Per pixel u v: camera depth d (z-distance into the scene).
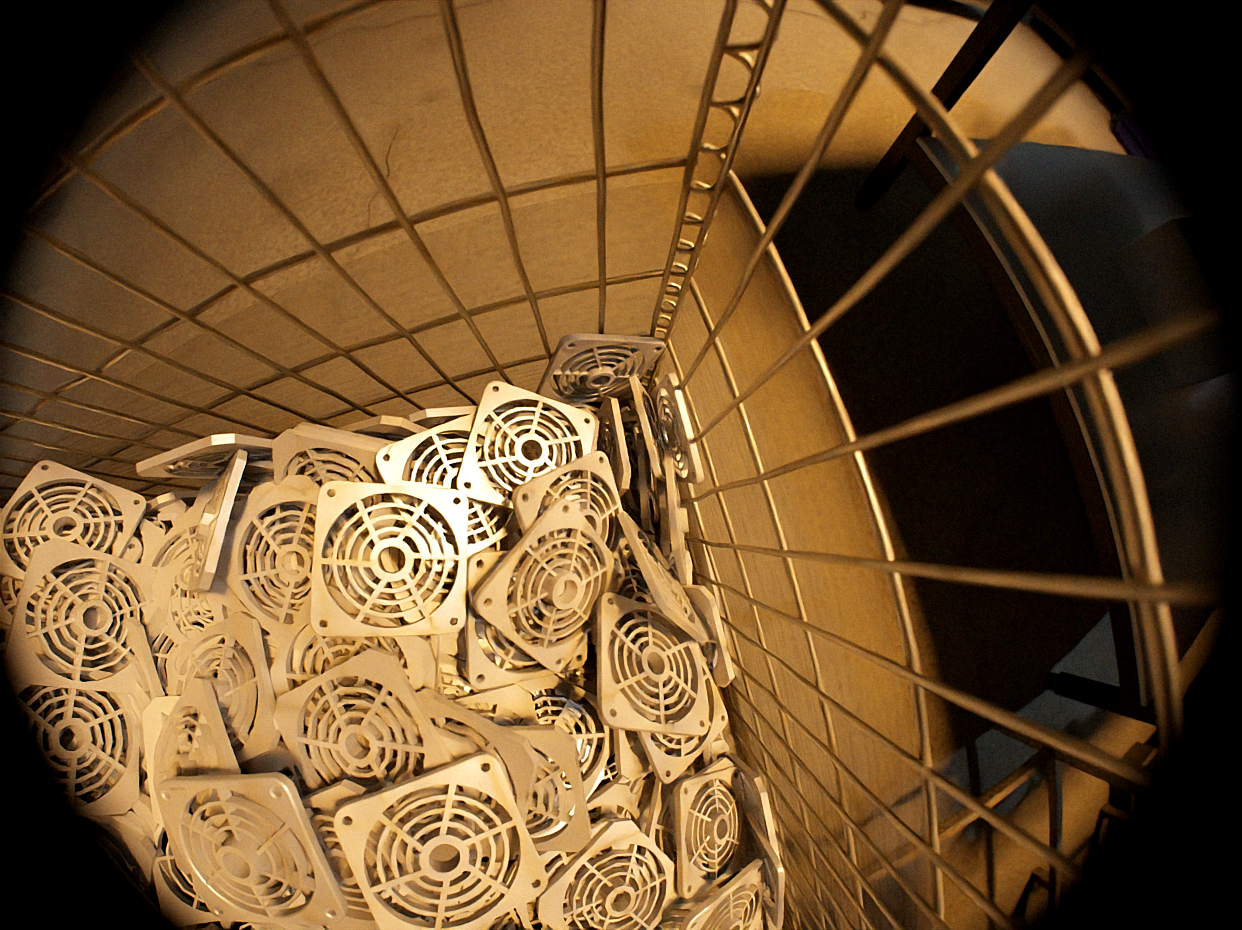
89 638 0.166
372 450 0.273
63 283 0.752
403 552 0.271
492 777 0.199
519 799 0.202
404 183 0.773
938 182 0.557
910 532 0.644
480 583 0.270
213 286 0.728
